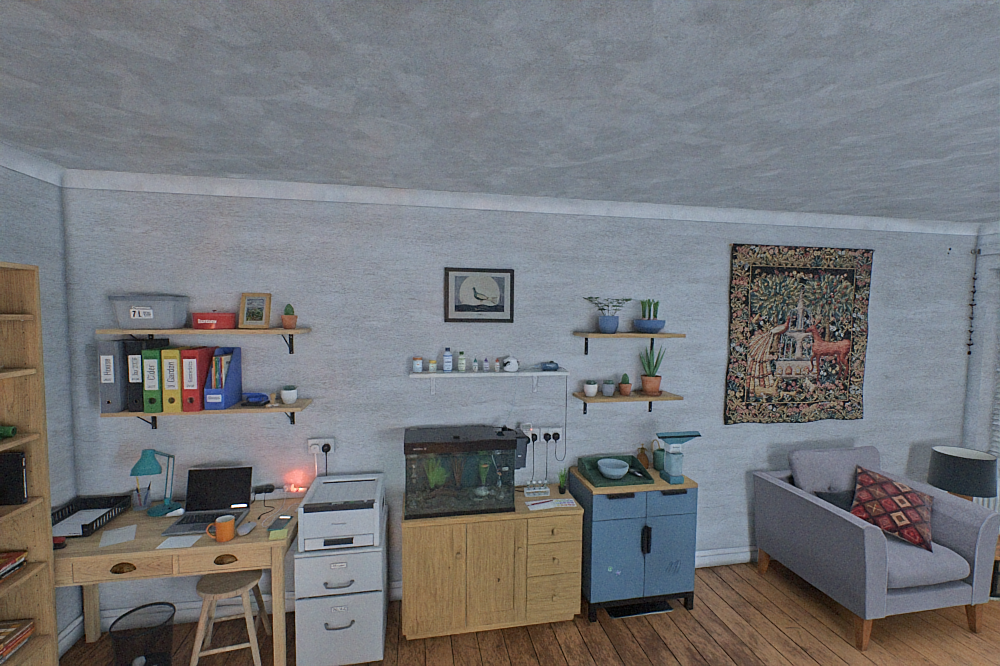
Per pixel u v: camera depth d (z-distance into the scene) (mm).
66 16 1109
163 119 1708
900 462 3533
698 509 3220
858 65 1291
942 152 1971
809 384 3297
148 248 2473
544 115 1640
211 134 1850
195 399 2301
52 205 2319
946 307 3523
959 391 3599
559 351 2952
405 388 2781
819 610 2785
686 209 3021
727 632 2584
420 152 2036
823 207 3002
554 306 2927
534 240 2875
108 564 2018
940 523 2714
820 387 3318
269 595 2697
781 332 3230
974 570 2538
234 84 1436
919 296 3468
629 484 2687
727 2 1035
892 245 3392
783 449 3323
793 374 3265
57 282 2351
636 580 2690
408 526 2400
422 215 2736
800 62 1278
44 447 1869
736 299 3143
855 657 2405
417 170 2297
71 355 2436
